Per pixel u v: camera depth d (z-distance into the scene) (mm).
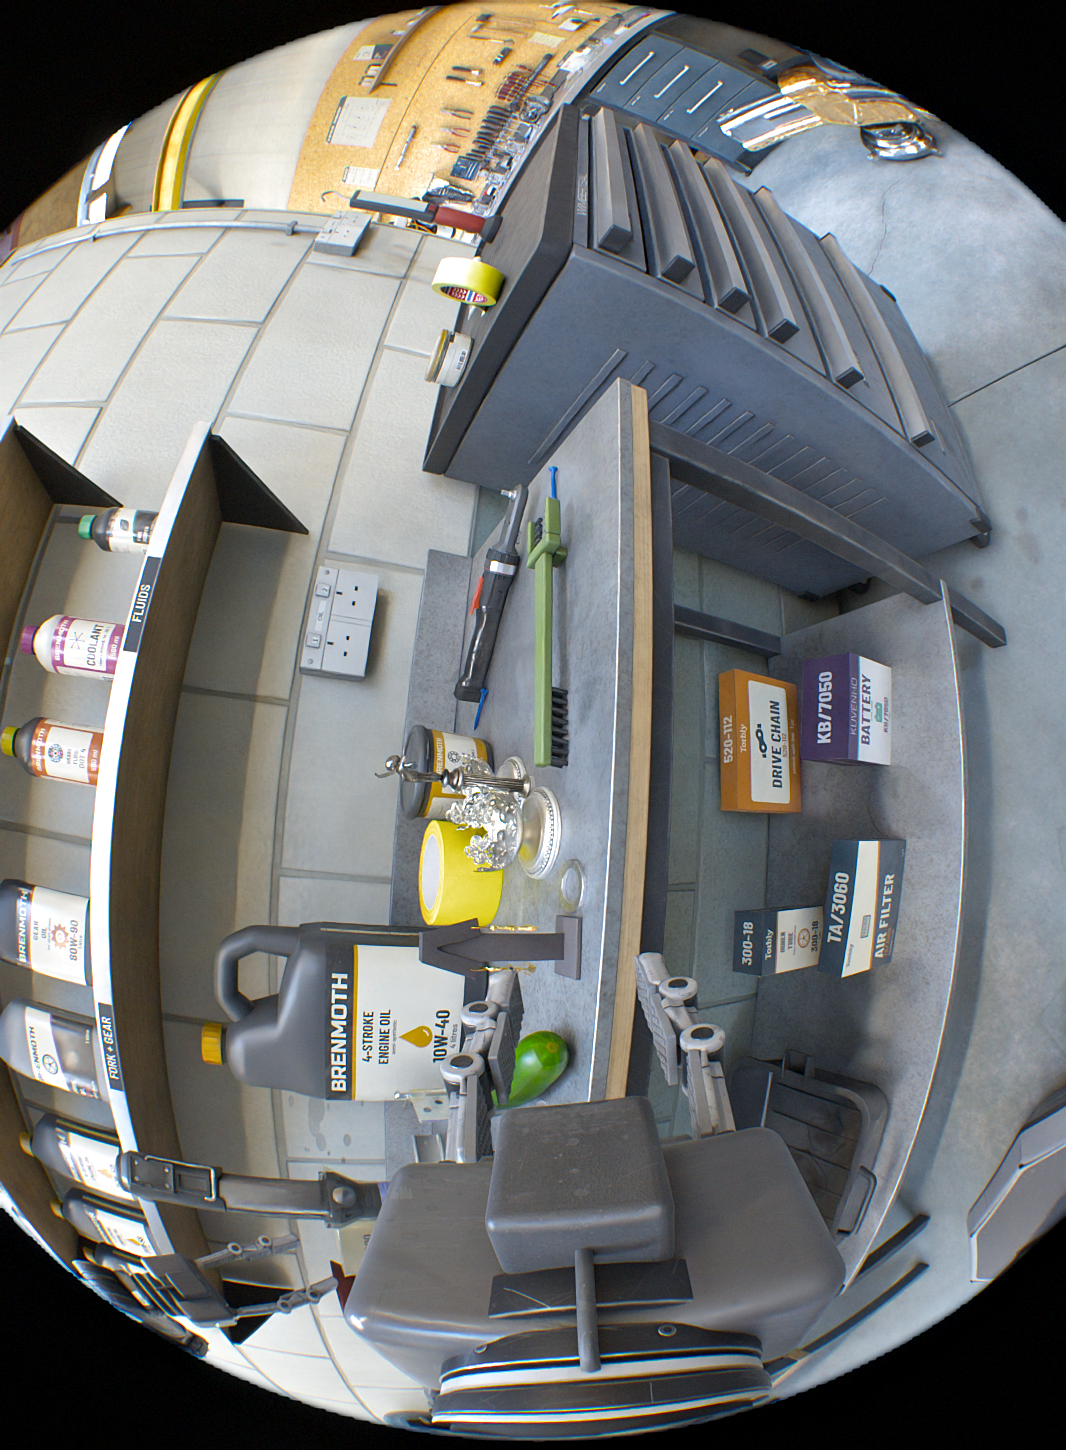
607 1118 92
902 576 648
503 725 595
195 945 603
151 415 661
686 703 971
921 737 710
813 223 1206
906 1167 517
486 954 374
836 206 1085
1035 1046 571
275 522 704
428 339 882
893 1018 648
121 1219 331
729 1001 923
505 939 381
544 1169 79
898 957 673
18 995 464
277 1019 462
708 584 1042
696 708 978
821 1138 678
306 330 786
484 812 486
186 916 606
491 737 627
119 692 429
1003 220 507
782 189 1311
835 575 1006
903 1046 614
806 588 1082
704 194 511
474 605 627
